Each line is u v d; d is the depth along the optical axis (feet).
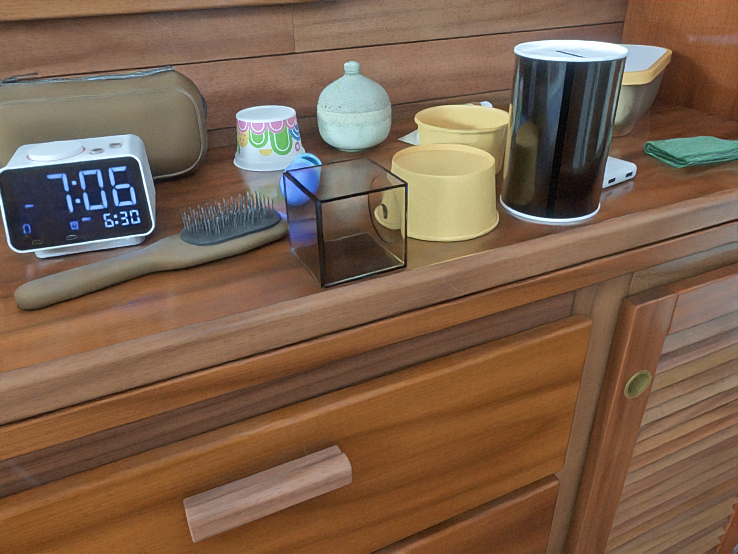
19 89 1.935
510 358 1.704
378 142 2.534
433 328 1.506
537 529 2.236
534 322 1.783
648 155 2.442
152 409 1.257
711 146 2.392
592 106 1.717
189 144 2.202
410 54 2.885
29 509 1.250
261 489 1.406
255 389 1.446
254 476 1.466
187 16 2.398
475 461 1.862
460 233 1.790
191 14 2.401
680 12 3.017
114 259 1.605
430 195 1.744
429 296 1.450
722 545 3.207
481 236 1.817
